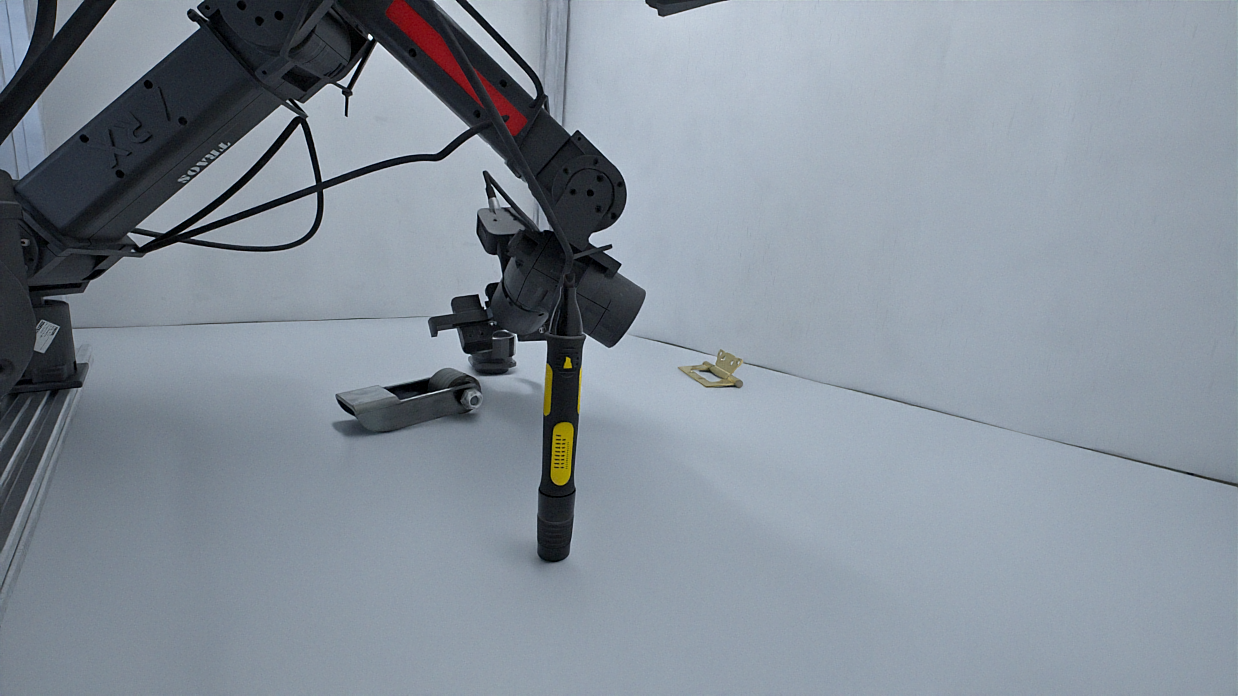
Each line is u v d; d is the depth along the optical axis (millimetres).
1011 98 532
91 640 190
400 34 364
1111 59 475
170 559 238
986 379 565
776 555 280
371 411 397
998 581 272
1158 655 226
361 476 333
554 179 393
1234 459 443
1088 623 244
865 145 642
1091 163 489
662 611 229
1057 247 512
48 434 314
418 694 178
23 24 579
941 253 591
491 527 286
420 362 643
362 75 858
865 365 665
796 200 718
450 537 273
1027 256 530
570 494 254
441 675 187
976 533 321
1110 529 341
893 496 365
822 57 675
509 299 443
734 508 329
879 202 637
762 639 217
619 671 195
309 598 220
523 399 524
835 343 688
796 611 236
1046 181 515
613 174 398
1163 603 264
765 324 771
